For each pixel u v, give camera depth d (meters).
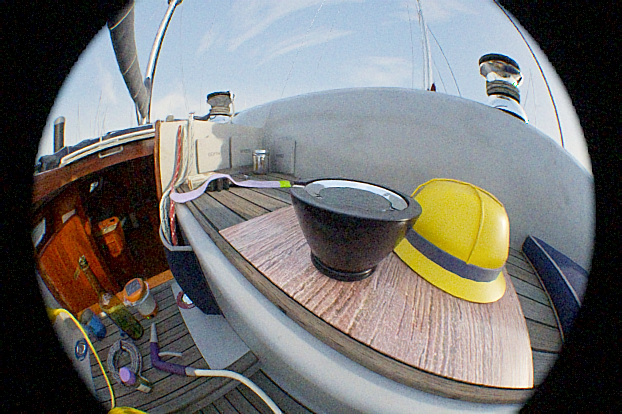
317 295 0.122
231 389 0.257
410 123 0.319
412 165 0.332
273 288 0.127
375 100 0.366
